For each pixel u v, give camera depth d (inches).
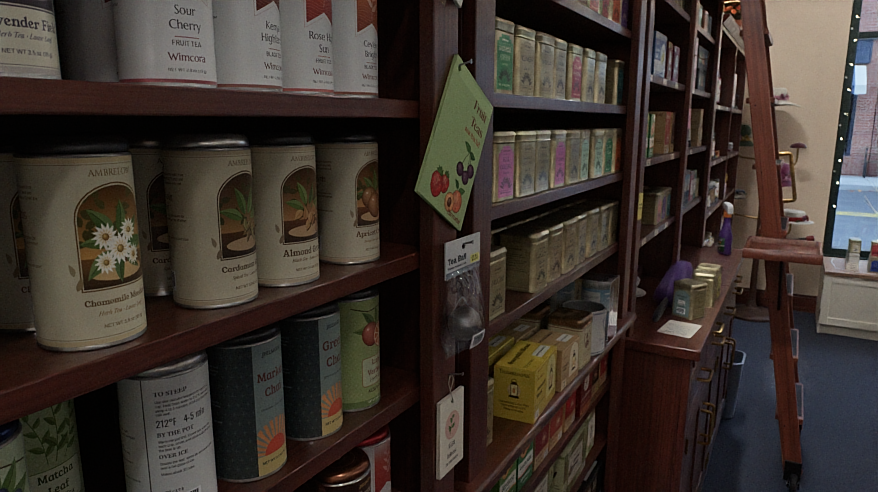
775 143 103.85
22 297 17.02
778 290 89.31
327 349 23.99
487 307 33.26
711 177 146.36
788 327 92.52
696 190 109.88
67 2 18.02
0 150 16.26
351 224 25.29
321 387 24.07
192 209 18.81
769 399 128.42
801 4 176.17
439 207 27.13
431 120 26.58
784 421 94.94
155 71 17.00
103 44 18.26
